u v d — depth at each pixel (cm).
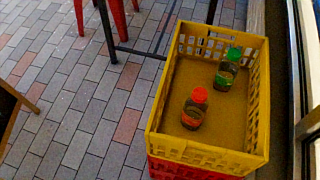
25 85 138.7
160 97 68.2
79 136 120.9
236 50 75.0
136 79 140.0
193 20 166.8
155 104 65.1
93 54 150.8
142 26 164.0
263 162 56.7
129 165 112.6
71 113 128.2
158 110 70.6
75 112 128.5
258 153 61.4
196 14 170.3
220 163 66.5
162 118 83.1
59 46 155.4
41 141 119.3
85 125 124.3
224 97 87.3
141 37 158.2
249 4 167.9
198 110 80.8
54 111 128.9
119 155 115.4
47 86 138.0
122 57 149.0
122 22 143.6
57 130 122.8
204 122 82.0
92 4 178.6
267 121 61.7
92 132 122.1
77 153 115.9
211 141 78.1
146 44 154.7
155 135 60.3
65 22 168.2
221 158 61.8
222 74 92.9
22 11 177.5
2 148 101.0
